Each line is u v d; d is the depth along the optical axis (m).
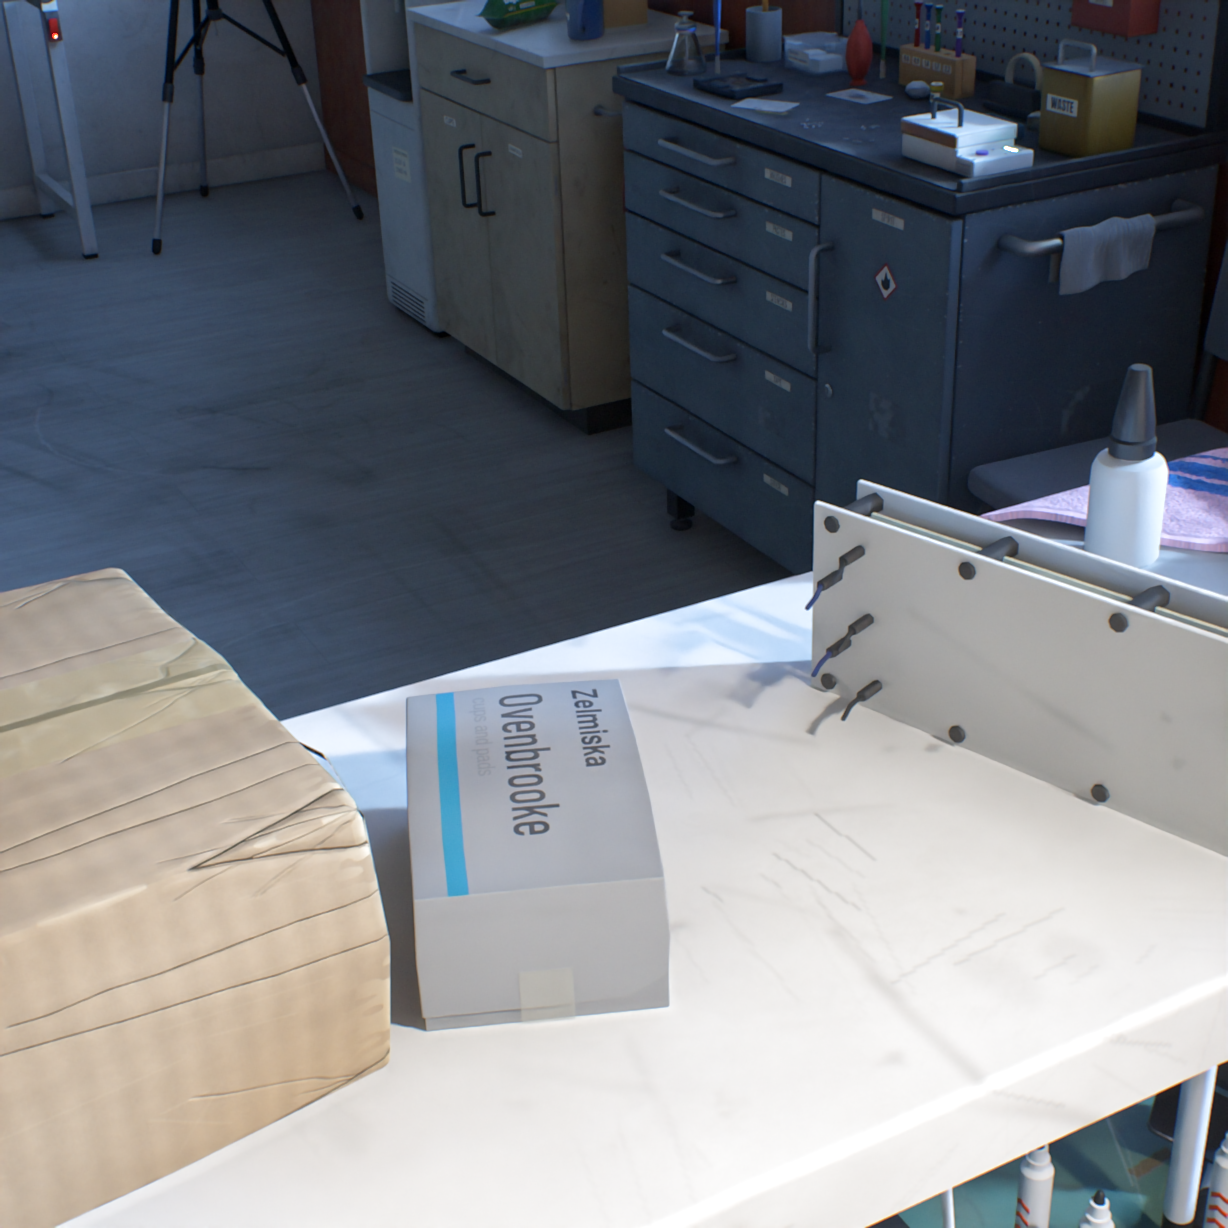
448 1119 0.521
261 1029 0.499
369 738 0.705
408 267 4.627
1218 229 2.771
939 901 0.604
